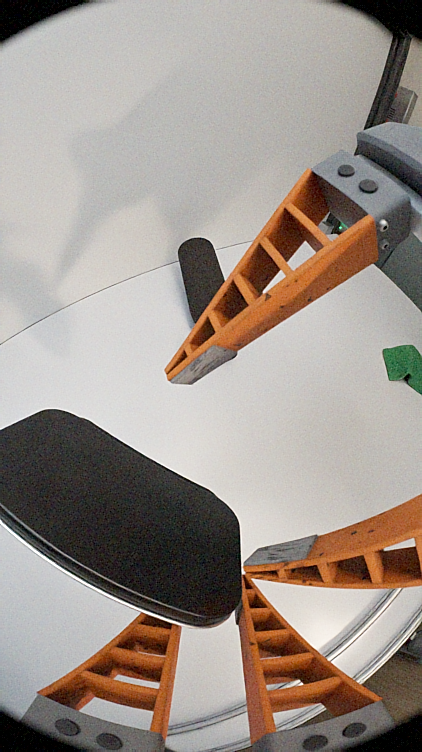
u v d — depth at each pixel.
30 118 0.121
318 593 0.247
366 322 0.507
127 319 0.430
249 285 0.059
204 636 0.208
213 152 0.324
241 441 0.351
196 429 0.352
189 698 0.135
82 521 0.054
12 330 0.377
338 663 0.169
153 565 0.053
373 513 0.310
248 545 0.282
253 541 0.285
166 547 0.061
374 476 0.340
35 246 0.292
